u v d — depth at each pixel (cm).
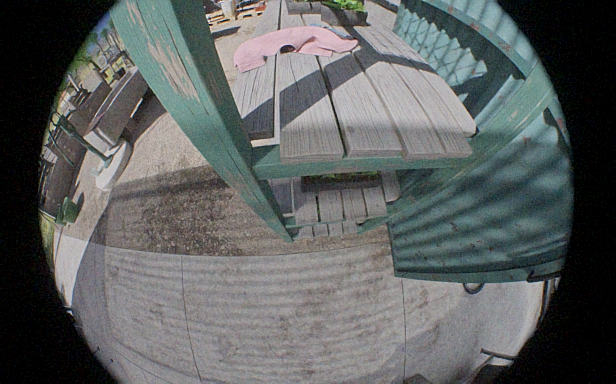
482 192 38.6
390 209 61.2
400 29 56.3
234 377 69.3
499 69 20.2
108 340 53.3
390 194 61.2
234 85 25.5
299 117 22.1
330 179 57.0
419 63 32.0
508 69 17.1
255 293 95.9
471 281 38.5
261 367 75.0
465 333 74.5
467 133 23.8
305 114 22.4
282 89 24.6
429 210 68.0
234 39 236.1
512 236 25.9
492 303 80.3
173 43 5.8
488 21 13.7
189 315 85.9
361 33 38.6
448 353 69.7
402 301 92.6
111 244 98.2
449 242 54.1
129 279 89.0
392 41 37.0
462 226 48.6
